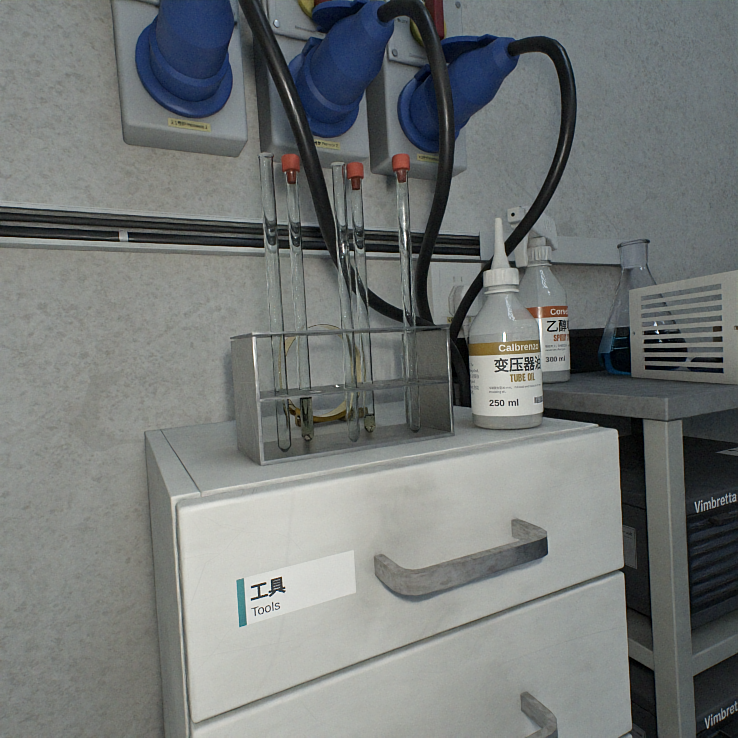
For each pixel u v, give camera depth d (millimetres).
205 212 590
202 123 534
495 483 352
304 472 314
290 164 390
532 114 812
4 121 506
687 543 460
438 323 696
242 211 609
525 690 366
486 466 349
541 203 491
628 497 498
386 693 316
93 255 541
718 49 1024
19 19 511
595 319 882
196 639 265
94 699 547
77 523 537
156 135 532
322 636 296
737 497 494
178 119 524
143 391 563
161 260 570
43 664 526
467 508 342
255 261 617
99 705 549
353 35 471
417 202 719
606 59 884
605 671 403
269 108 570
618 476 408
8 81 507
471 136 759
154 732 574
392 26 462
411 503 322
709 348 1028
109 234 530
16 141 510
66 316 530
